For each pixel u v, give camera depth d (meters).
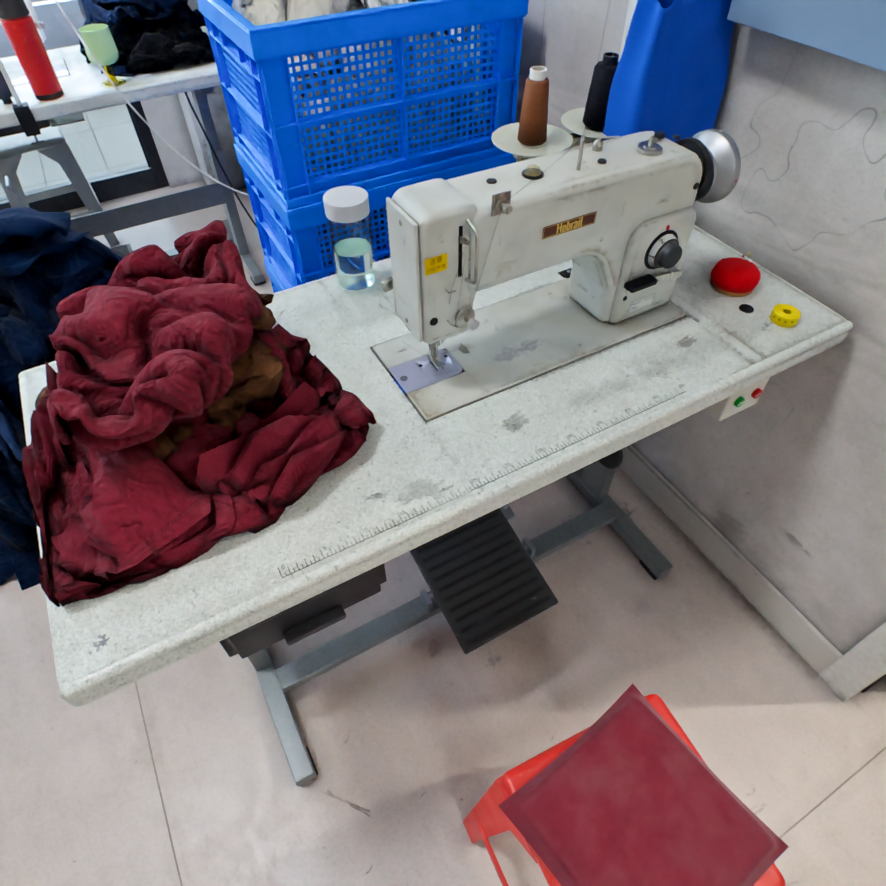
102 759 1.235
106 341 0.651
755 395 0.963
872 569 1.128
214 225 0.789
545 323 0.959
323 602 0.715
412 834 1.146
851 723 1.268
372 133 1.333
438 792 1.193
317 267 1.471
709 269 1.062
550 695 1.317
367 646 1.327
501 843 1.135
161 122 2.717
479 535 1.447
